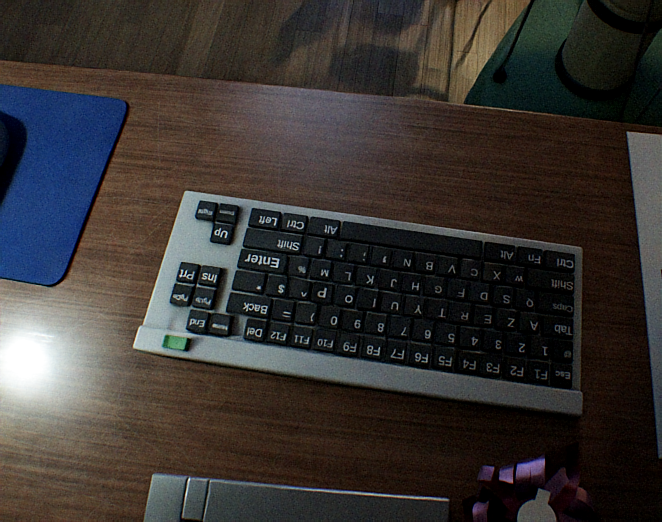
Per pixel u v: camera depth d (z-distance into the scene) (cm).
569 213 53.1
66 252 49.6
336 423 45.1
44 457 43.2
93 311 48.0
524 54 131.5
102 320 47.7
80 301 48.3
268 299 47.5
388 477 43.6
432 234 50.3
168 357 46.7
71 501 42.0
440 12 159.3
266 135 55.4
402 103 57.4
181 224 50.6
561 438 45.1
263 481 43.2
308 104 57.0
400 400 45.9
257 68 149.6
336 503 41.5
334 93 57.6
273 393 45.8
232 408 45.2
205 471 43.3
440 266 49.2
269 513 41.0
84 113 55.4
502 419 45.6
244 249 49.2
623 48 112.1
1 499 41.8
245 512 41.0
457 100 147.5
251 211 50.7
